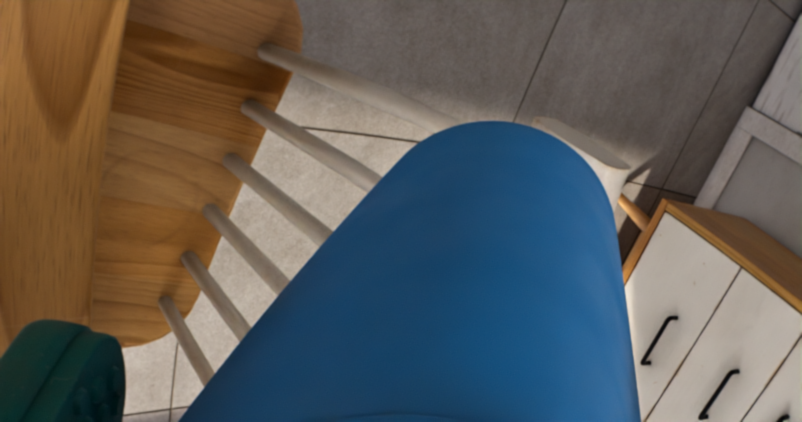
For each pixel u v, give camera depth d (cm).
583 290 8.2
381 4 92.8
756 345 131.3
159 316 60.5
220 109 50.0
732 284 133.5
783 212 163.1
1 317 22.6
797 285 131.9
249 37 46.9
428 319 6.7
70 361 6.1
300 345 7.2
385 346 6.5
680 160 164.9
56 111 18.9
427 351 6.3
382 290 7.5
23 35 16.3
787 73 153.6
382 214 9.5
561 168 10.8
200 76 46.8
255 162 100.9
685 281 142.1
